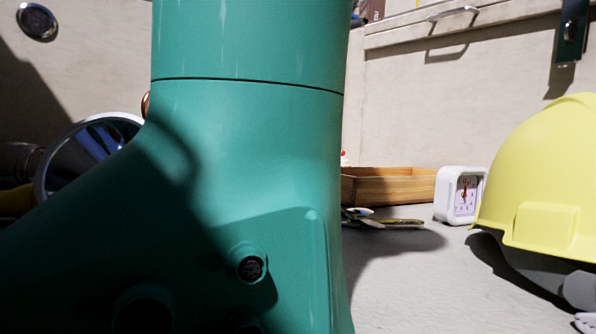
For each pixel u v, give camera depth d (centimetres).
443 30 82.0
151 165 16.8
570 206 28.2
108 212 15.5
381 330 23.9
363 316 25.6
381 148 100.4
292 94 17.7
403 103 94.0
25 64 71.4
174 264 15.6
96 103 78.5
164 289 14.6
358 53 107.4
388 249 41.0
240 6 16.7
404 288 30.7
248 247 16.2
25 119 72.4
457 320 25.7
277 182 17.5
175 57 17.7
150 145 17.6
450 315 26.4
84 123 43.8
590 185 27.7
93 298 14.7
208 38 17.0
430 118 87.3
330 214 18.7
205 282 16.1
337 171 21.0
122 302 13.5
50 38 73.0
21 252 14.6
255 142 17.2
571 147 29.6
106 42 78.2
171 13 17.7
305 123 18.3
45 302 14.2
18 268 14.1
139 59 82.0
